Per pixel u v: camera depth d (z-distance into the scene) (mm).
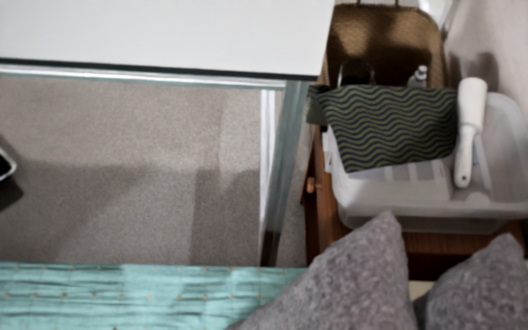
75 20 855
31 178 1830
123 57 910
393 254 696
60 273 1077
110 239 1740
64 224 1756
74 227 1753
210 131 1970
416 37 1894
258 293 1068
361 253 692
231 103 2038
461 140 1215
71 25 862
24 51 902
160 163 1891
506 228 1305
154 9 839
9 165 1809
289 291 766
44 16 850
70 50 900
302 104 1012
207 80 973
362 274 679
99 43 888
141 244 1739
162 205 1811
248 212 1819
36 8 839
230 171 1893
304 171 1912
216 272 1105
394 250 699
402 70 2003
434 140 1244
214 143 1946
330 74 2034
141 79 969
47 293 1039
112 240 1739
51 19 854
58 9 840
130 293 1050
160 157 1903
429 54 1841
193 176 1874
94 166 1868
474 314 665
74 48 896
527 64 1382
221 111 2017
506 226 1307
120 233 1753
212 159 1912
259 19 851
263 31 868
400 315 666
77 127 1942
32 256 1696
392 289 678
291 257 1749
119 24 860
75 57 910
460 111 1230
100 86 2039
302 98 1001
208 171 1887
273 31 868
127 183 1844
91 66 933
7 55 908
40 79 2037
